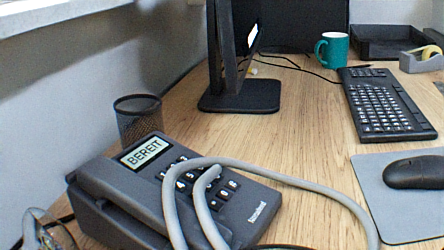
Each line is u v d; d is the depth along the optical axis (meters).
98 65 0.579
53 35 0.441
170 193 0.305
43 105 0.406
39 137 0.386
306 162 0.567
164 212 0.284
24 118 0.358
